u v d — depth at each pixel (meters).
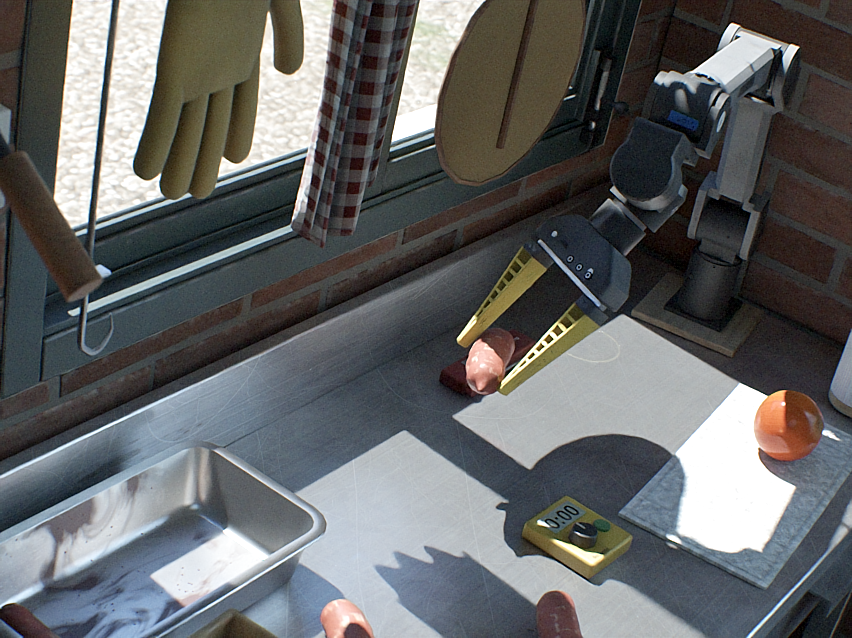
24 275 1.226
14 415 1.299
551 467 1.617
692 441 1.706
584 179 2.021
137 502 1.376
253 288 1.505
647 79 2.041
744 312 1.991
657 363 1.853
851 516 1.643
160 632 1.193
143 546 1.377
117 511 1.357
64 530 1.305
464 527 1.499
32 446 1.332
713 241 1.900
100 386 1.381
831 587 1.699
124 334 1.369
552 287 1.970
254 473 1.399
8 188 0.927
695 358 1.882
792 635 2.193
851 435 1.793
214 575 1.363
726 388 1.833
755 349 1.933
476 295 1.841
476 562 1.454
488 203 1.832
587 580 1.462
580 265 1.446
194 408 1.459
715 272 1.909
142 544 1.379
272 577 1.333
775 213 2.014
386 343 1.712
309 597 1.364
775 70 1.649
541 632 1.352
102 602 1.302
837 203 1.953
